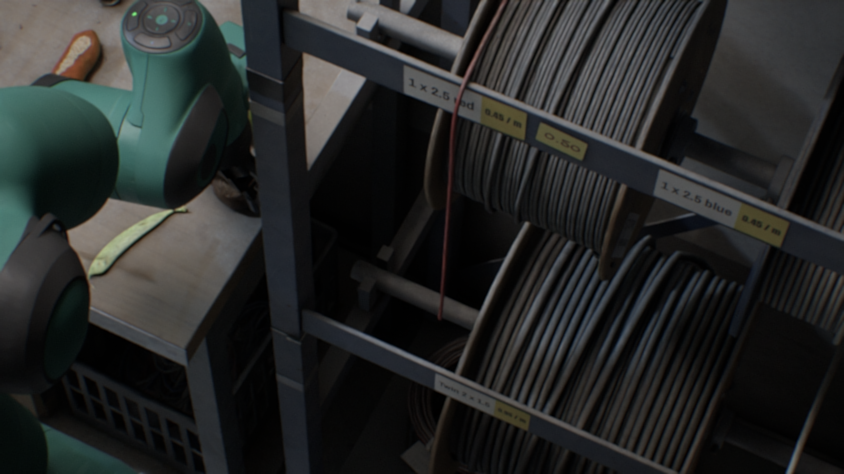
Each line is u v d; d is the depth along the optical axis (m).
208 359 1.871
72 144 1.216
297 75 1.487
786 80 1.907
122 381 2.238
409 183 2.436
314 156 1.654
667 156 1.633
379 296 2.154
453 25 1.998
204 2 1.940
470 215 2.430
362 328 2.130
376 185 2.348
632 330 1.913
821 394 1.715
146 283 1.754
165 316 1.736
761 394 2.459
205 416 2.008
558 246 1.988
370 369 2.667
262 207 1.652
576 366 1.922
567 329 1.932
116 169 1.298
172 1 1.491
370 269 2.128
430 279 2.498
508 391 1.945
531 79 1.550
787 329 2.297
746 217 1.323
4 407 1.228
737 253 2.211
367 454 2.485
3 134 1.163
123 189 1.495
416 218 2.214
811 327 2.268
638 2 1.579
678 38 1.552
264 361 2.299
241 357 2.419
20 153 1.165
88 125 1.252
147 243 1.778
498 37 1.554
